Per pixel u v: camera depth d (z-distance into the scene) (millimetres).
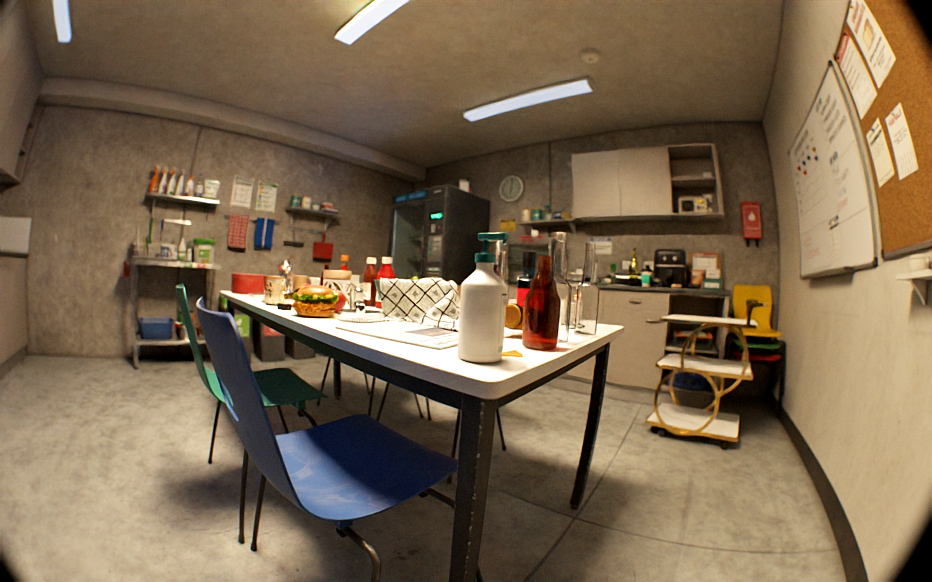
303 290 860
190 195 2276
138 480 700
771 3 687
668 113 2260
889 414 265
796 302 1413
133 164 1885
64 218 1364
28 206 989
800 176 1205
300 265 3410
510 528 928
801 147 1099
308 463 613
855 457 392
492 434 469
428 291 953
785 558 374
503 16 1529
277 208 3152
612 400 2269
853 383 565
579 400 2307
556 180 3251
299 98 2487
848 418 536
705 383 1840
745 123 1942
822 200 935
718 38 1187
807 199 1145
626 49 1616
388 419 1865
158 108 1853
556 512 1005
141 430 1036
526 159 3487
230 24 1347
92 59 975
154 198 2051
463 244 3396
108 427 909
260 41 1607
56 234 1306
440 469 637
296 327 763
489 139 3422
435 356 517
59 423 671
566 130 2995
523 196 3506
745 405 1780
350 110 2800
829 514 397
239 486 940
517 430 1796
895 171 269
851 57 303
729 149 2084
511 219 3595
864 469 304
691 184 2270
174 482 801
